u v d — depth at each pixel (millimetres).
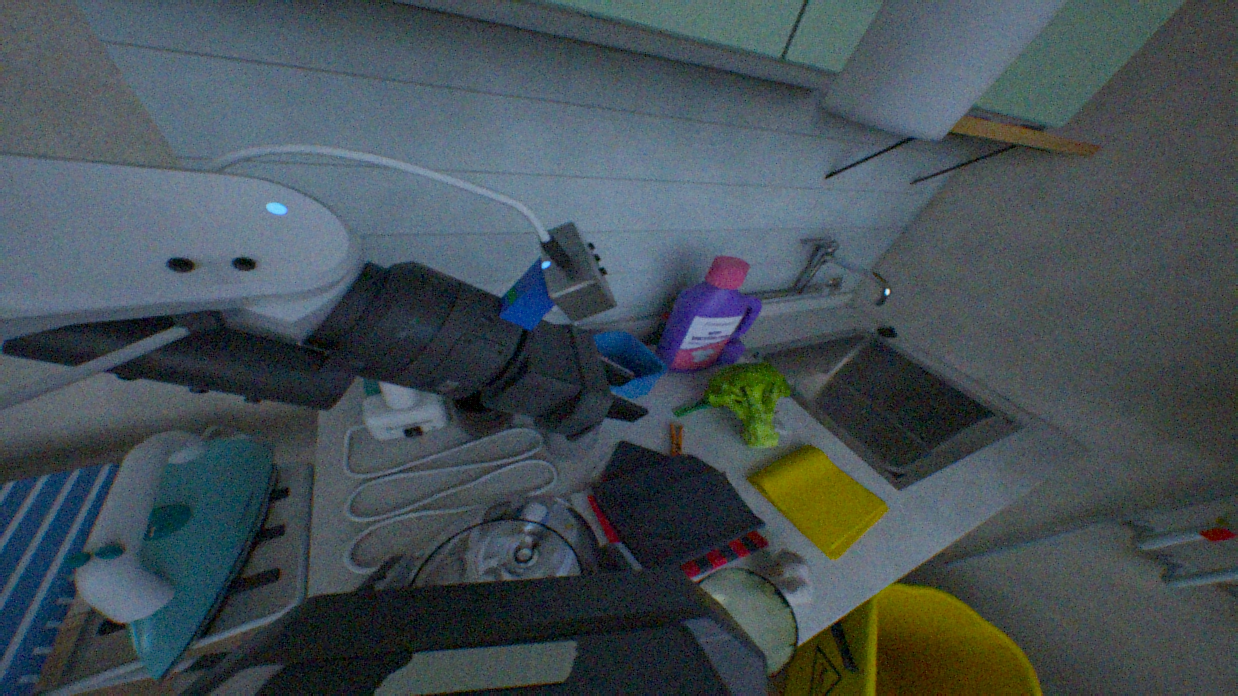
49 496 438
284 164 392
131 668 357
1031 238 789
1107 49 305
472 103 414
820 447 662
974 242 869
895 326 1056
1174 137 621
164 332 139
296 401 180
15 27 278
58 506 432
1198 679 729
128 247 124
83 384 490
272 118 362
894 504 590
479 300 224
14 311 110
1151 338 686
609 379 346
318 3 319
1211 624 701
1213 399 645
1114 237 696
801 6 192
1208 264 620
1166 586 737
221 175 147
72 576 387
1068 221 740
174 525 391
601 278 199
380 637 80
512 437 580
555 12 172
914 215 935
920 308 993
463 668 74
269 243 150
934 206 918
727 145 578
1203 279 627
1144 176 654
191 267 131
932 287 960
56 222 116
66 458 561
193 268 132
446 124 419
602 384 272
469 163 458
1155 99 628
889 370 995
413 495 486
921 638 989
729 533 485
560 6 157
